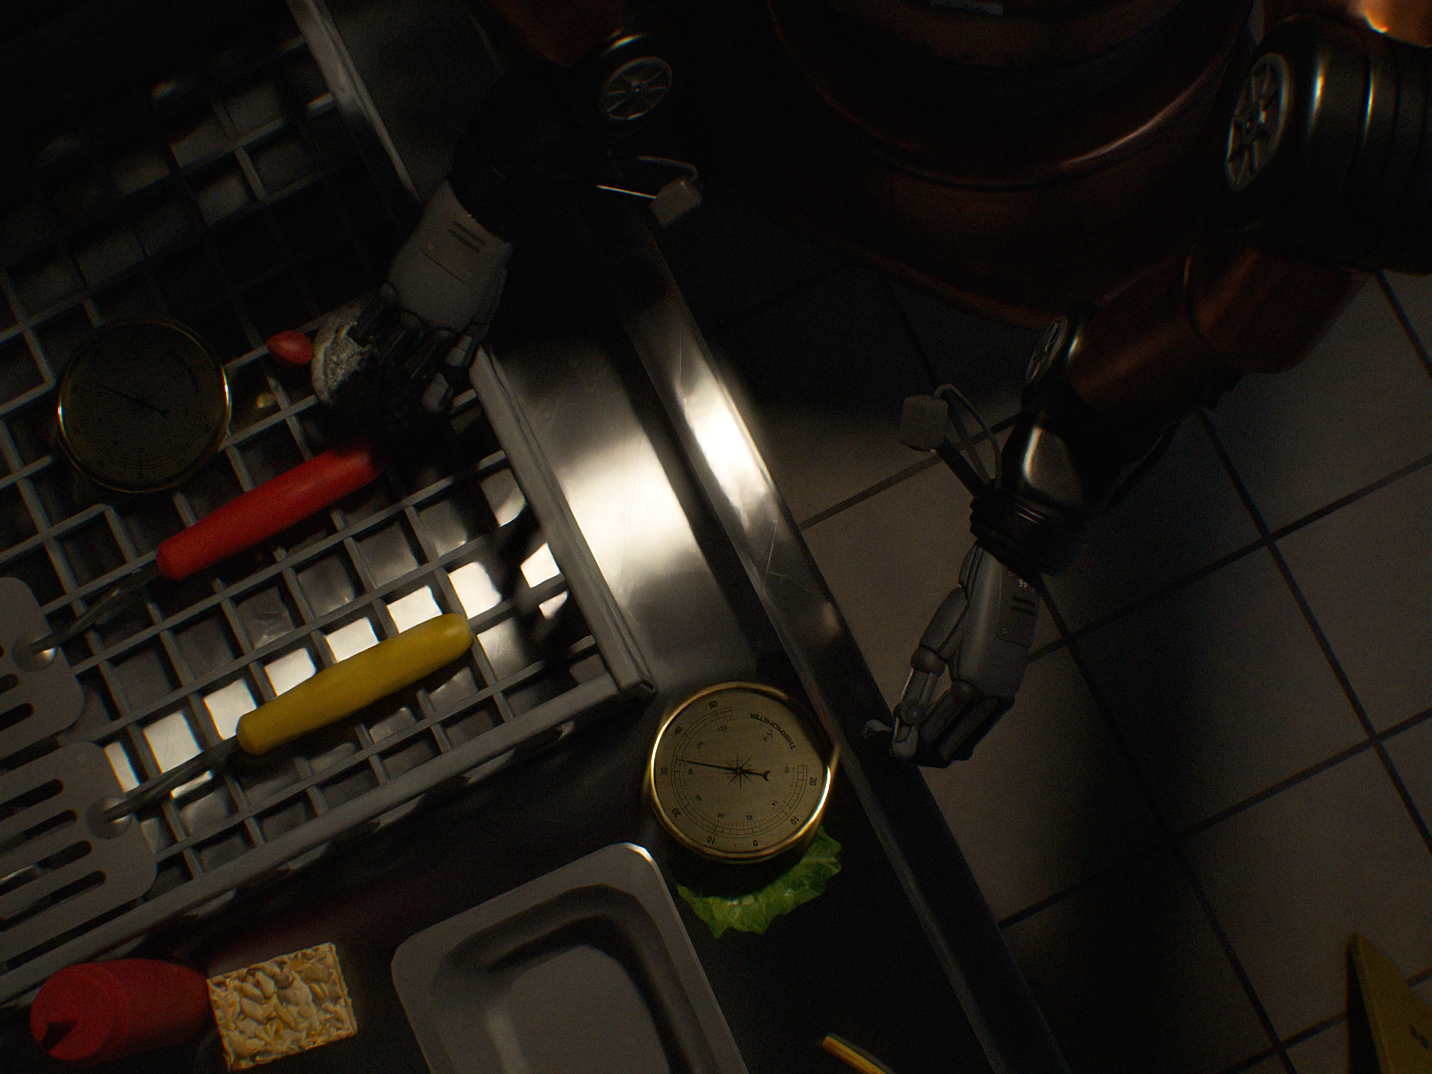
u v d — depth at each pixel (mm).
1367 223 997
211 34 1515
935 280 2097
